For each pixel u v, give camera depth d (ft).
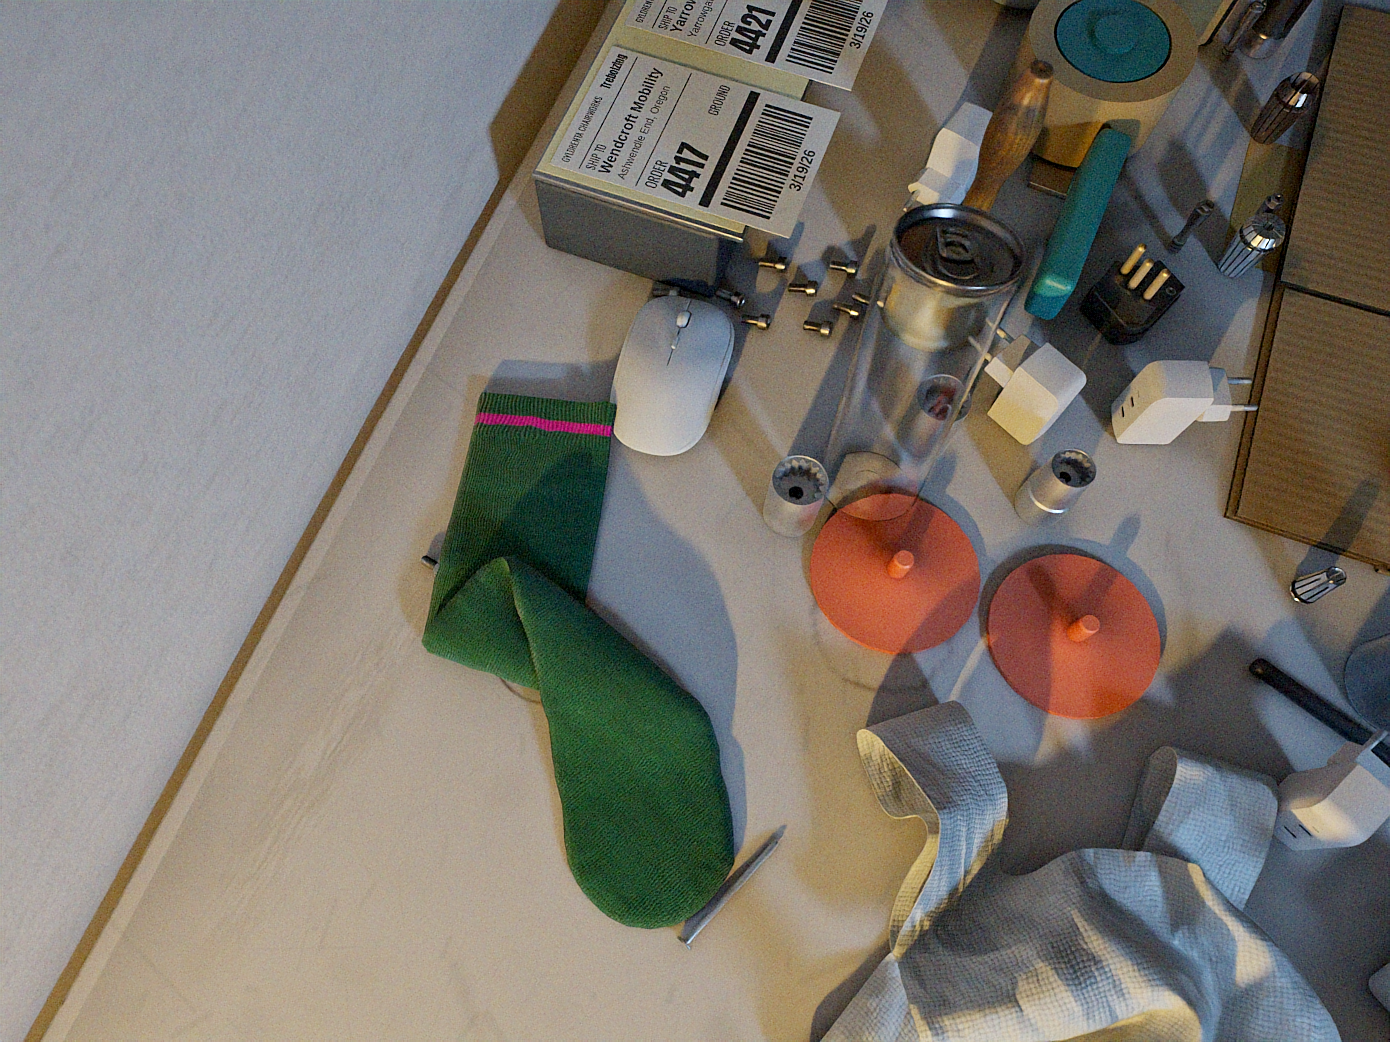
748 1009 1.394
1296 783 1.430
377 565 1.618
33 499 1.050
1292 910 1.441
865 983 1.383
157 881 1.448
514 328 1.772
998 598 1.590
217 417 1.311
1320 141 1.893
